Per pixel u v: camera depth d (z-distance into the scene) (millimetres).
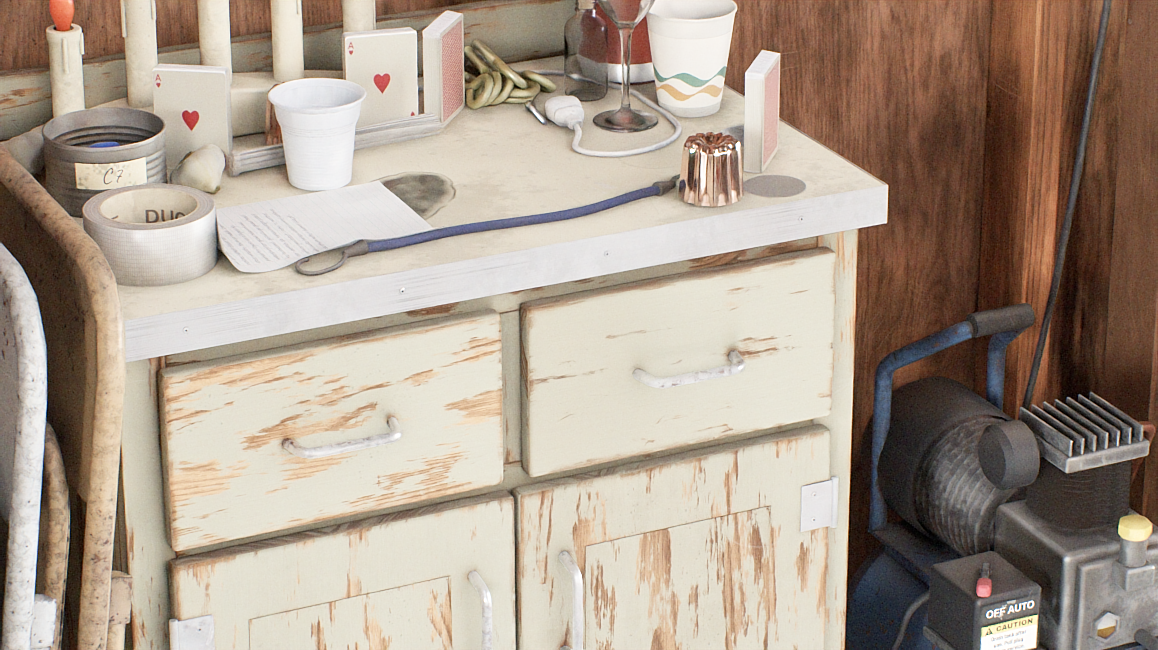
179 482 2633
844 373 2907
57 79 2857
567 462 2788
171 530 2648
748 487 2880
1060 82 3437
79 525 2776
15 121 2927
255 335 2612
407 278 2654
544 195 2806
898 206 3513
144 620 2686
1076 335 3681
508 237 2718
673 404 2814
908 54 3451
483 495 2778
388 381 2684
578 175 2850
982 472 3242
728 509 2879
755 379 2843
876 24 3420
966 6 3461
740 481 2874
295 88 2838
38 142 2825
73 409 2591
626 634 2877
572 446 2784
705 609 2905
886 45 3435
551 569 2819
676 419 2821
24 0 3007
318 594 2726
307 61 3030
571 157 2891
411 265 2662
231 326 2600
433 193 2809
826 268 2834
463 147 2915
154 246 2609
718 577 2899
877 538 3385
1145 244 3424
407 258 2676
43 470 2620
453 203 2789
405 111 2952
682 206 2782
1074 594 3115
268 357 2630
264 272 2649
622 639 2877
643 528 2846
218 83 2831
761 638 2943
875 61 3436
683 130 2955
